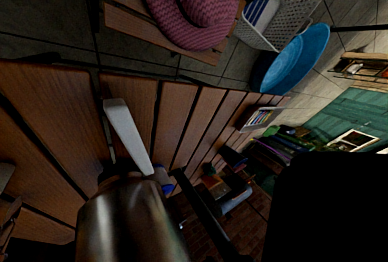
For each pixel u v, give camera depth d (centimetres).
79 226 13.6
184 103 21.5
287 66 146.4
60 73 11.3
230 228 168.3
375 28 112.3
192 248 141.8
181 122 24.9
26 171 16.8
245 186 162.5
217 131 35.9
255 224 180.0
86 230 12.8
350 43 182.3
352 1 118.6
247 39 85.0
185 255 12.8
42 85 11.3
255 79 122.9
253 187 241.0
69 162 19.1
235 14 36.0
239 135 47.6
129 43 63.0
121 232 12.2
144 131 21.8
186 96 20.5
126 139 9.8
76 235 13.2
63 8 46.4
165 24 30.3
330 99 423.5
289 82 157.7
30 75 10.5
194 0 24.7
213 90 22.5
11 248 115.5
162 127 23.3
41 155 16.2
